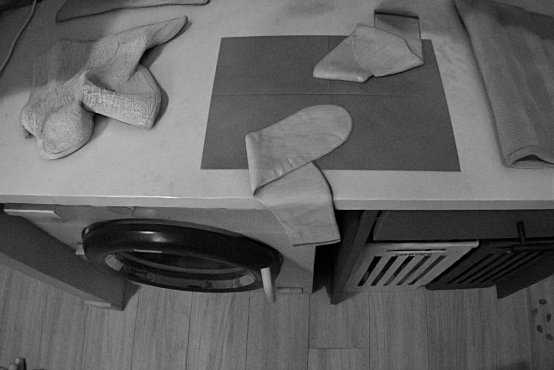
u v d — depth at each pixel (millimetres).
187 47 537
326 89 486
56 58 521
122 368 1190
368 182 429
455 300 1211
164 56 534
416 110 464
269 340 1209
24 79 548
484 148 437
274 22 546
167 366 1189
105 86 502
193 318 1254
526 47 481
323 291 1264
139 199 448
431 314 1200
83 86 447
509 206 423
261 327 1228
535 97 447
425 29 525
